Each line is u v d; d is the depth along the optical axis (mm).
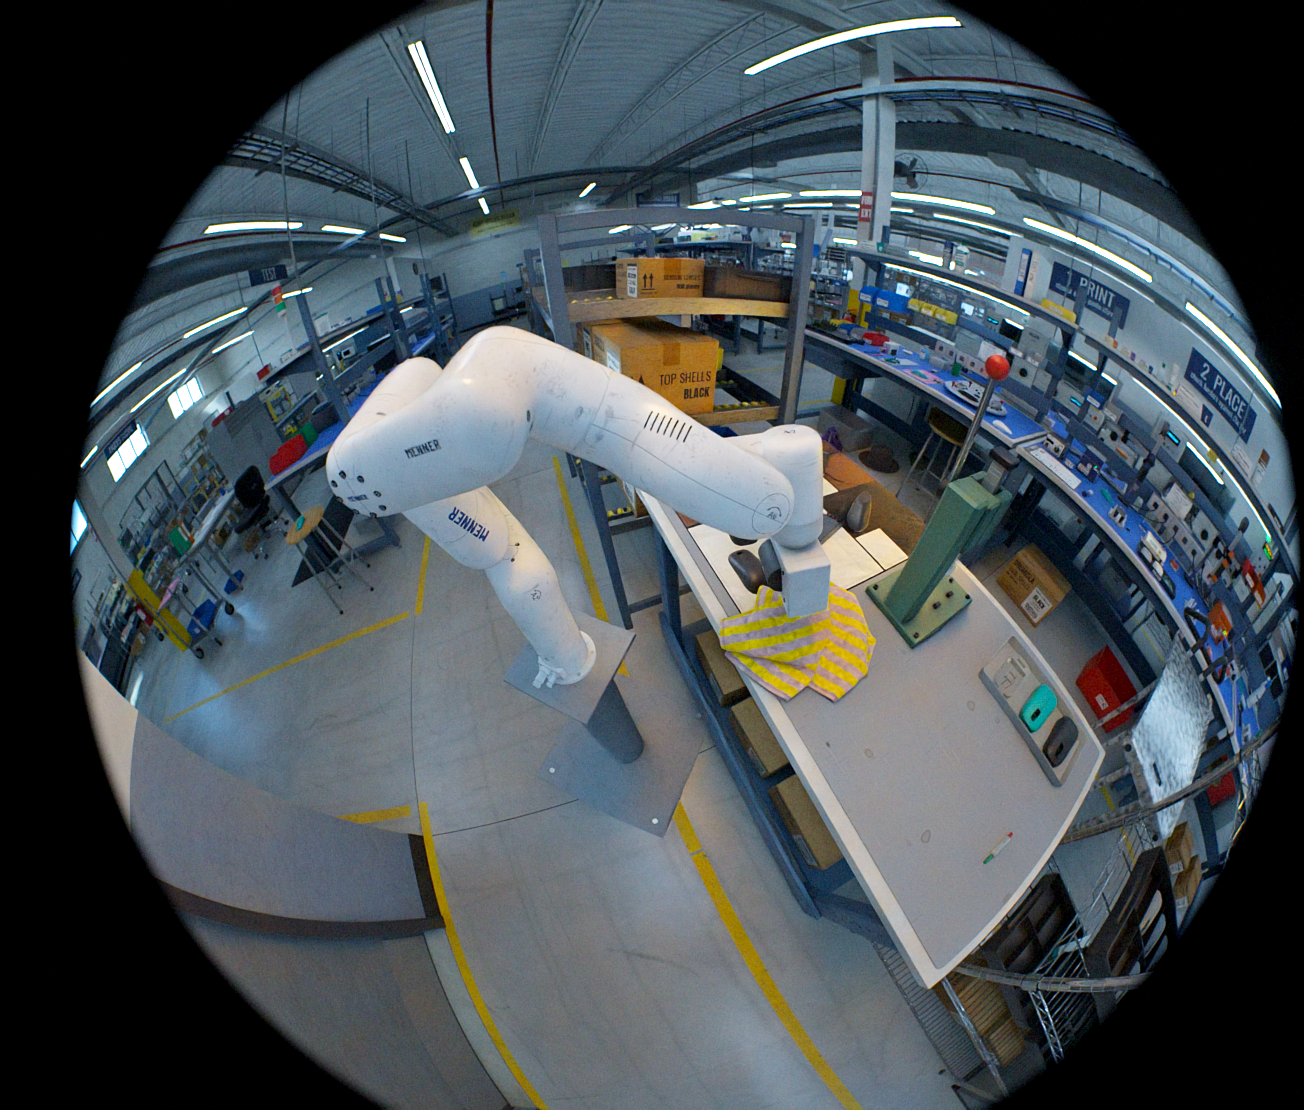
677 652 1236
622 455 293
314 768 1026
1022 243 2111
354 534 2210
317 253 2351
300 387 3218
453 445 193
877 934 376
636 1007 608
